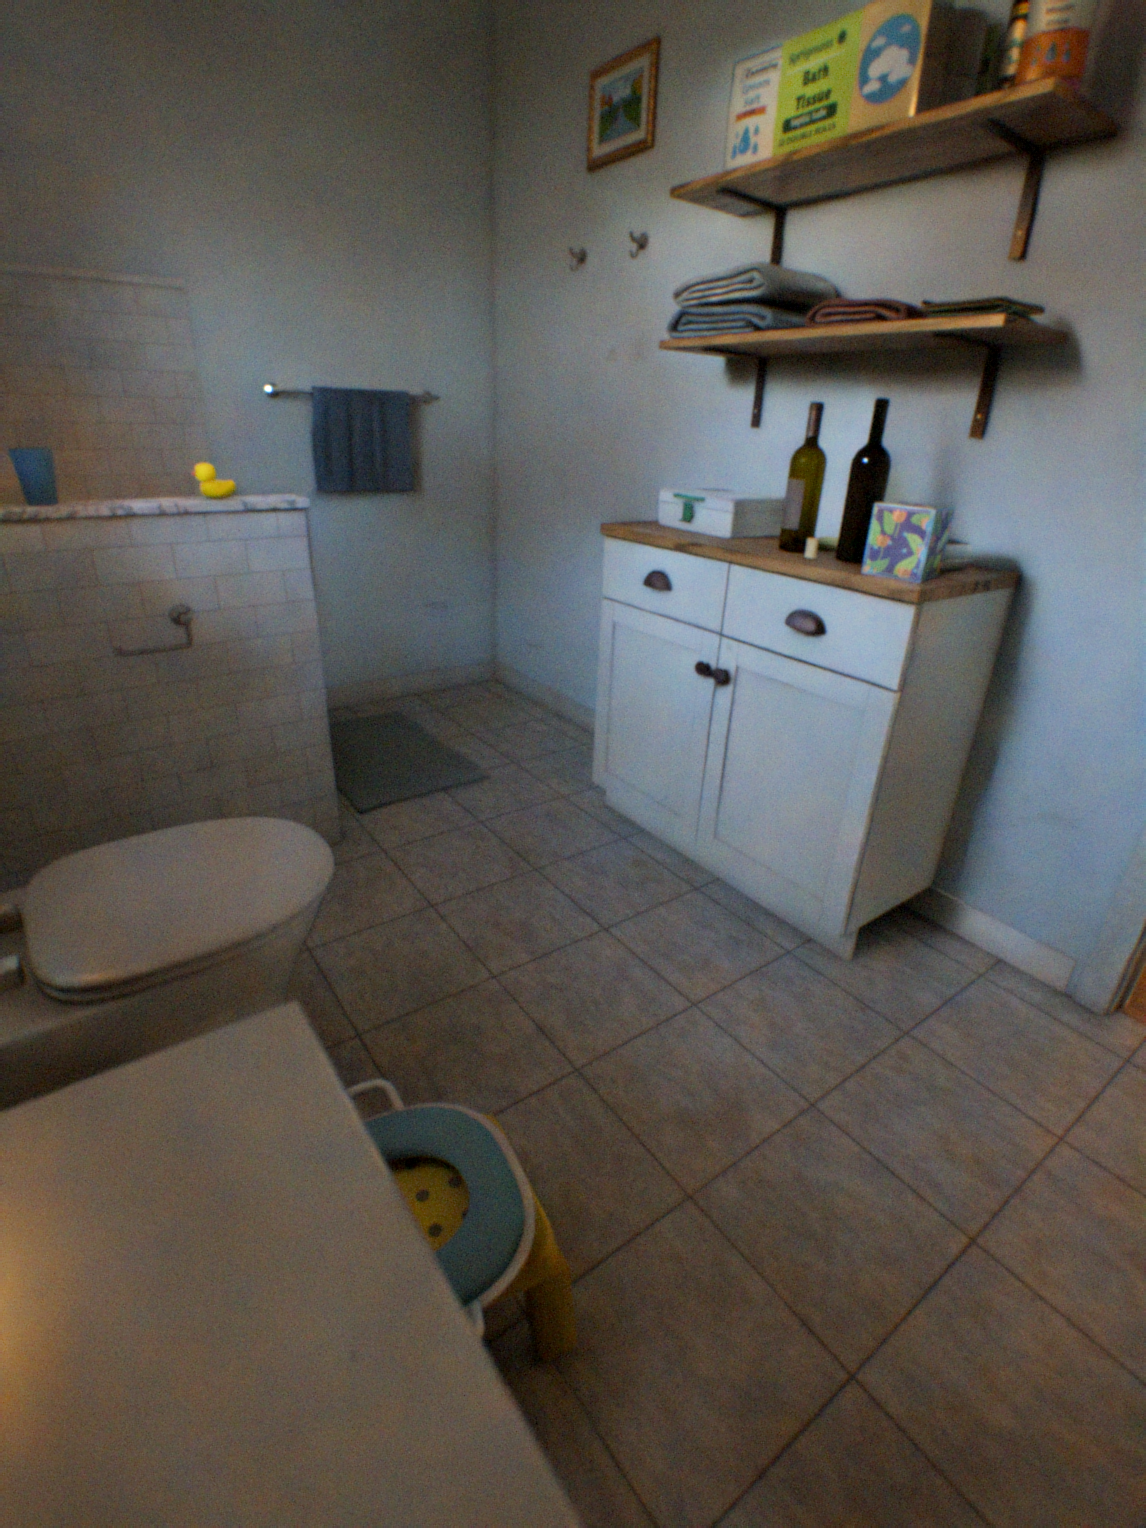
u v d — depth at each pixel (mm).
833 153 1352
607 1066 1368
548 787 2411
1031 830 1577
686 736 1868
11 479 2108
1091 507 1353
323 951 1630
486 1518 180
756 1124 1262
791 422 1838
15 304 1971
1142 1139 1249
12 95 1819
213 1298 225
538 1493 185
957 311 1302
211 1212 250
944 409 1530
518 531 2973
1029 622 1489
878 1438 854
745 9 1672
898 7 1200
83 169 1957
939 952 1706
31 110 1851
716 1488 808
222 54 2036
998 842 1643
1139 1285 1022
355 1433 195
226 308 2278
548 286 2483
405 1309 225
